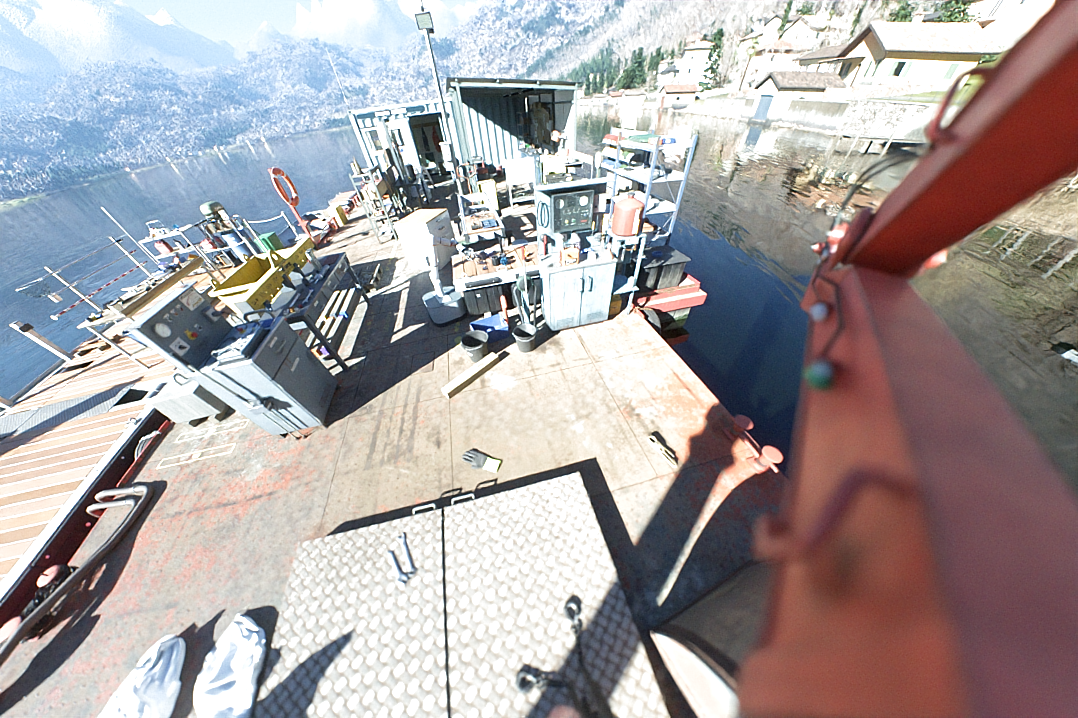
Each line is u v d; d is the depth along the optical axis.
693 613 1.262
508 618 1.405
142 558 1.787
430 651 1.327
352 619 1.432
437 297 3.459
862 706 0.155
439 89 5.231
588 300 2.990
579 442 2.249
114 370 3.475
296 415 2.310
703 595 1.428
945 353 0.417
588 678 1.008
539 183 8.358
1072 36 0.280
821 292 1.018
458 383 2.686
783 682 0.223
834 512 0.250
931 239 0.672
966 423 0.283
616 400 2.519
